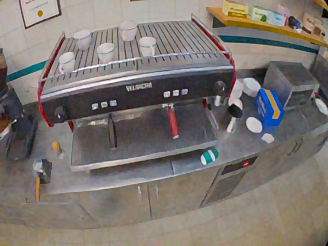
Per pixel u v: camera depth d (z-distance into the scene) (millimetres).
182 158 908
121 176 848
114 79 570
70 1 734
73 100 567
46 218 1103
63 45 764
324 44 893
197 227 1485
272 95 1034
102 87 566
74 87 553
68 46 748
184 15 935
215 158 880
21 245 1209
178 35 764
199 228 1477
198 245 1374
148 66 600
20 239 1250
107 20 870
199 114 936
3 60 794
